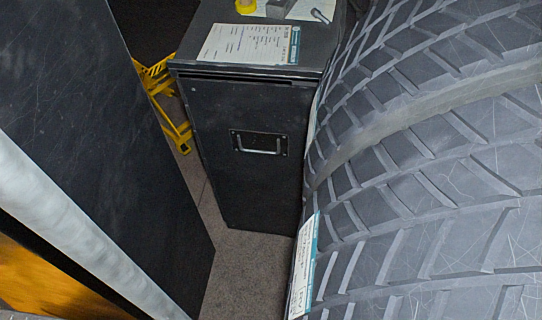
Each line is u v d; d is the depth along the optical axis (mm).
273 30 885
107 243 259
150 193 902
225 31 894
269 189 1204
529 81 278
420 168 271
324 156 431
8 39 456
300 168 1074
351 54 443
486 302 196
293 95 837
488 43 293
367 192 304
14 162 170
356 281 269
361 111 372
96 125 654
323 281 308
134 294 316
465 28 321
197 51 857
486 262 210
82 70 600
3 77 454
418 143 293
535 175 214
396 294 242
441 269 221
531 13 285
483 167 240
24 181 178
